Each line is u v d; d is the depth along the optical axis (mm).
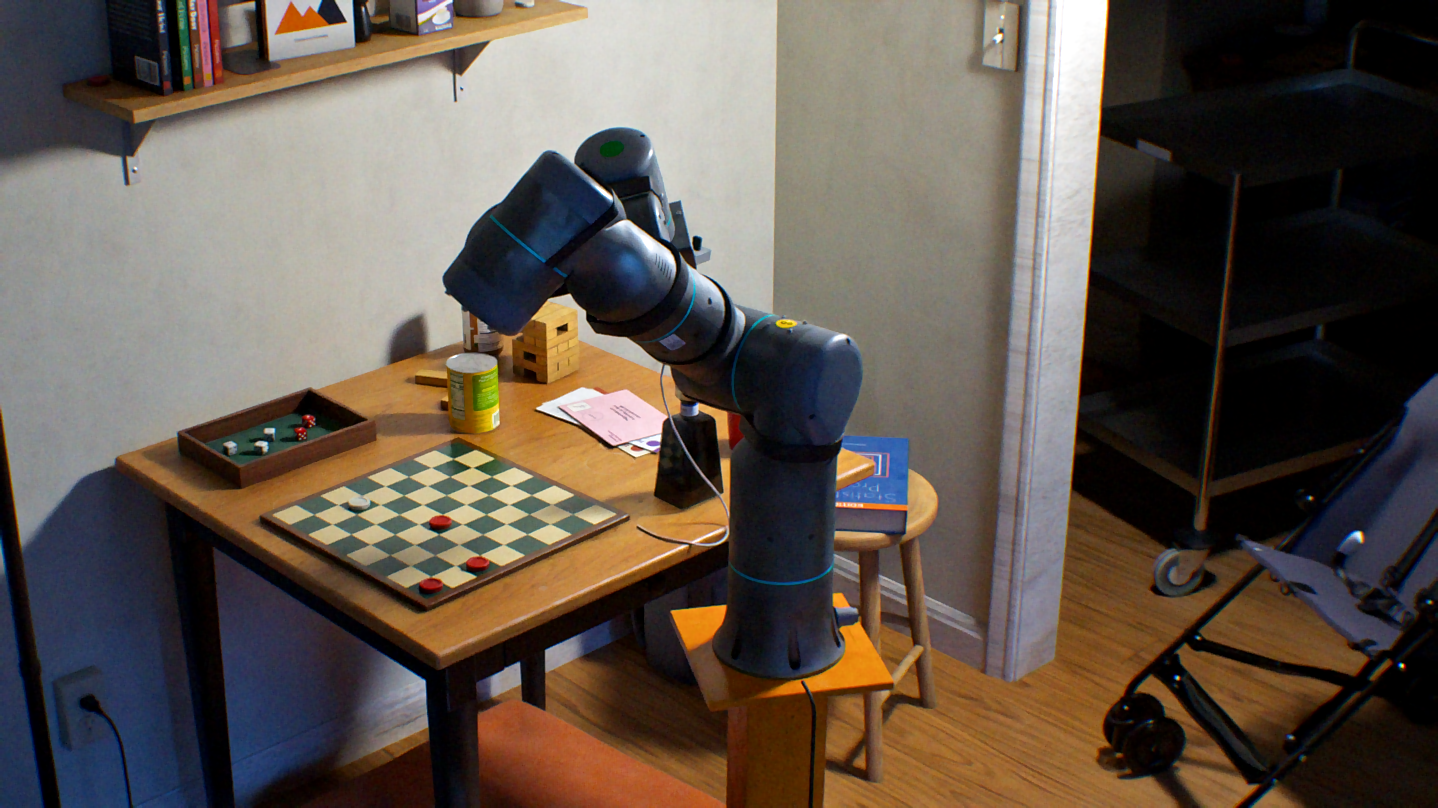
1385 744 3588
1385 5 5111
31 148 2909
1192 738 3634
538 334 3299
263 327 3266
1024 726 3691
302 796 3552
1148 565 4219
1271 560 3382
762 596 2463
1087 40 3392
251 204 3183
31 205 2936
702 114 3764
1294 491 4502
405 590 2701
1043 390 3602
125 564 3224
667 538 2827
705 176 3816
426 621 2645
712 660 2525
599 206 2107
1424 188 5481
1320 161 3859
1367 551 3438
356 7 3051
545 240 2103
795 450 2374
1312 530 3425
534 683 3735
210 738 3277
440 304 3491
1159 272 4294
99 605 3214
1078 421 4355
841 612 2543
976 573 3827
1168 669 3480
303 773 3578
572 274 2191
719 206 3864
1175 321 4013
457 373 3124
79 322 3044
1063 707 3743
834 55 3736
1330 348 4659
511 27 3153
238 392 3271
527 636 2749
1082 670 3857
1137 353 5090
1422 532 3355
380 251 3374
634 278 2177
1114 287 4162
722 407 2460
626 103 3634
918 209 3688
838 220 3845
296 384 3342
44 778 2941
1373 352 5201
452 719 2691
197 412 3231
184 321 3165
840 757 3621
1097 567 4218
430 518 2886
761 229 3958
